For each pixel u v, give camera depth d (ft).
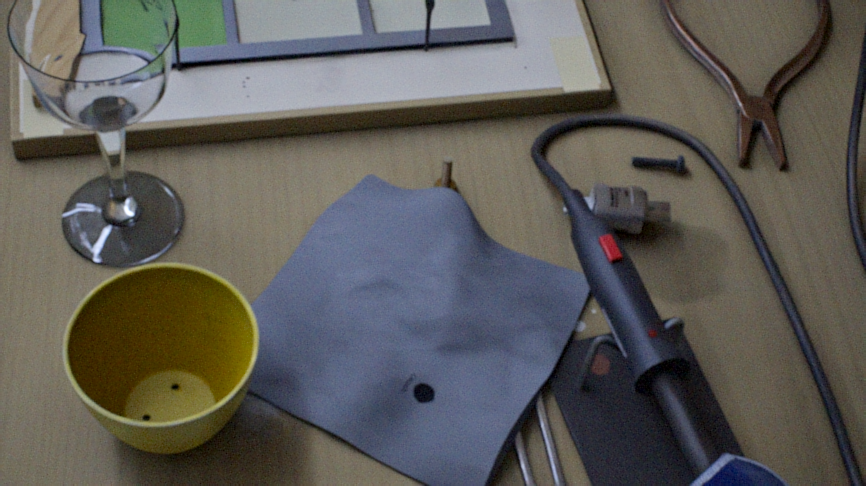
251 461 2.699
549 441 2.753
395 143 3.181
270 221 3.032
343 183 3.105
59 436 2.703
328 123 3.164
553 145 3.209
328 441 2.735
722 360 2.902
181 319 2.739
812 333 2.956
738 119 3.261
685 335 2.932
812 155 3.243
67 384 2.769
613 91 3.317
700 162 3.208
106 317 2.670
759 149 3.243
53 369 2.787
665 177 3.176
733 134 3.264
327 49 3.223
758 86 3.358
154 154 3.117
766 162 3.221
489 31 3.291
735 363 2.900
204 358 2.764
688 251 3.059
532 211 3.095
